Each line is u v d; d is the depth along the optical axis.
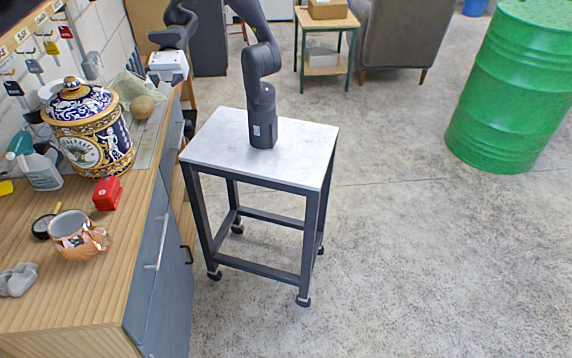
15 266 0.732
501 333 1.464
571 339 1.448
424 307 1.545
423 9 2.464
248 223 1.885
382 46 2.682
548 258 1.738
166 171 1.161
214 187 2.084
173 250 1.180
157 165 1.050
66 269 0.770
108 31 1.995
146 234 0.908
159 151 1.083
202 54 2.946
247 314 1.515
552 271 1.684
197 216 1.304
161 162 1.105
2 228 0.852
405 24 2.547
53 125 0.828
